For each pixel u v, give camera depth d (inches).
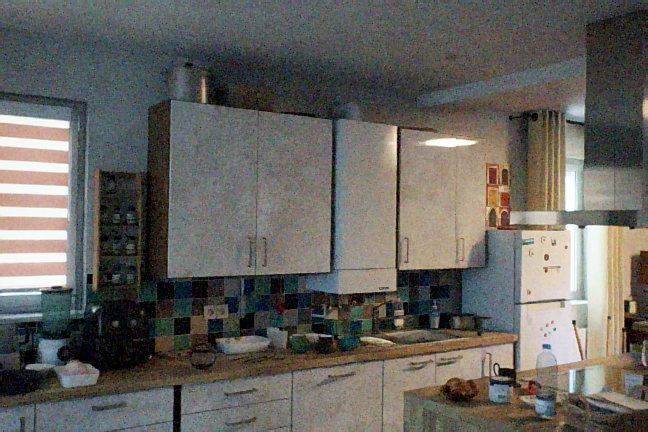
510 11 109.90
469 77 159.03
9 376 110.64
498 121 201.39
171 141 128.27
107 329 120.66
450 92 171.64
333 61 145.48
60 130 130.11
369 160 154.33
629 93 109.05
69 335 130.27
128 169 137.22
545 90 155.24
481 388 112.77
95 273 130.91
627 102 109.32
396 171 159.20
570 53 135.75
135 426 114.19
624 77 110.04
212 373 121.52
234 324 150.60
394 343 155.30
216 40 130.16
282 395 130.82
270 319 155.91
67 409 107.86
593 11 109.25
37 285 127.60
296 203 144.32
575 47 131.18
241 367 126.25
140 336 124.05
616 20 111.51
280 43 131.61
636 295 243.38
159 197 132.38
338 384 138.52
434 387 112.96
